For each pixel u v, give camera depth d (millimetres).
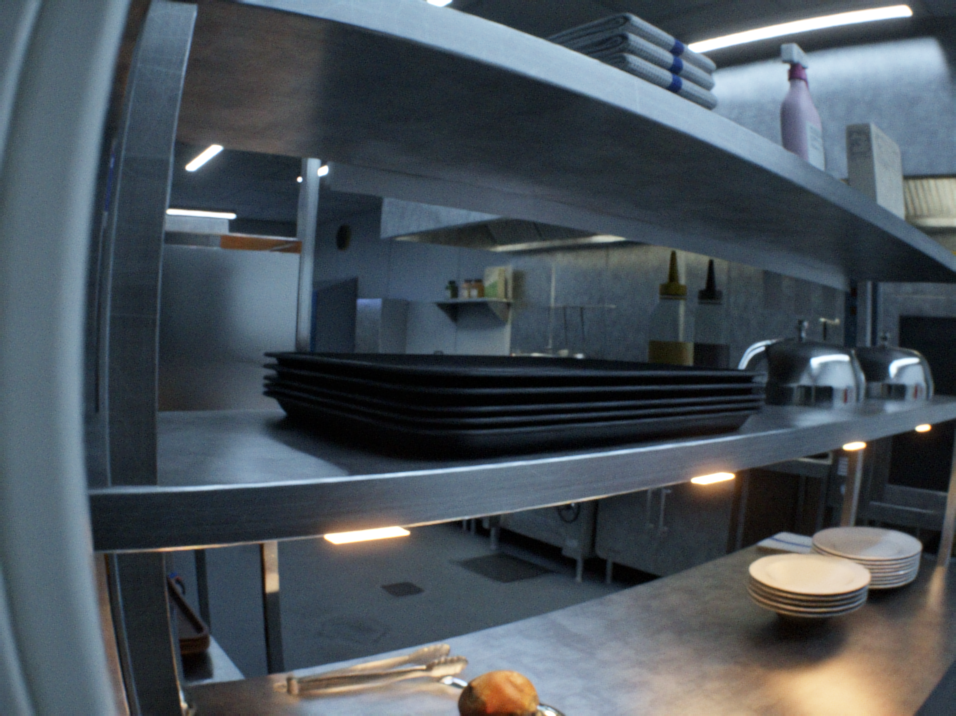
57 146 67
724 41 2575
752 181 730
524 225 5317
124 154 323
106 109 509
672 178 760
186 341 995
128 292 332
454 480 457
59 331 70
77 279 72
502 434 487
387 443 531
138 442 340
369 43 418
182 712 354
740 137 639
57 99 66
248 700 836
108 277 326
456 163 755
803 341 1058
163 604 349
